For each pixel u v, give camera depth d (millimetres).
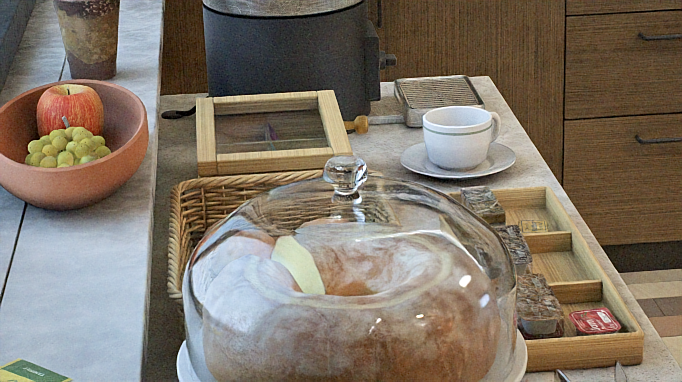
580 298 1557
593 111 3508
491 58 3442
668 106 3520
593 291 1556
